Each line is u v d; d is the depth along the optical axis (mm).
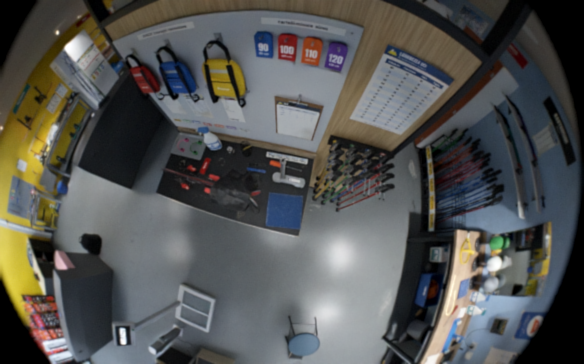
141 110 1874
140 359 1058
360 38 411
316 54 470
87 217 1842
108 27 358
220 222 1960
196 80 720
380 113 678
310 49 458
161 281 1658
